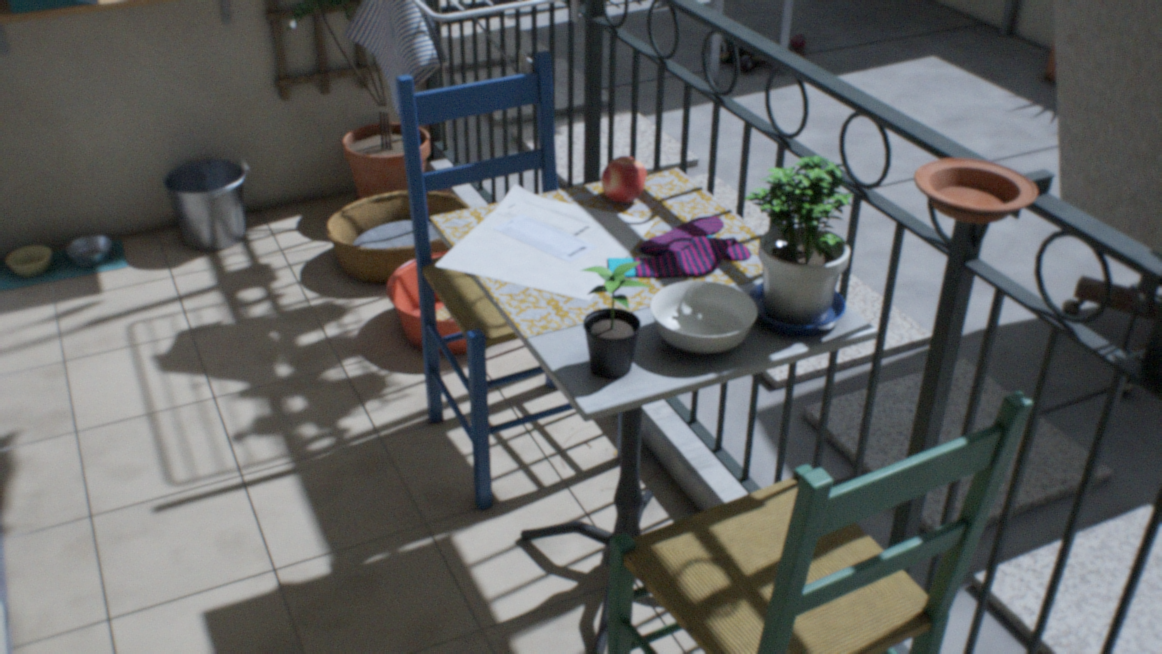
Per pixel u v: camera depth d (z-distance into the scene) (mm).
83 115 3375
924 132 1665
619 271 1663
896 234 1768
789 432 2774
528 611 2285
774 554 1792
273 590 2331
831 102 4550
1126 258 1360
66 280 3371
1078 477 2586
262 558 2408
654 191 2244
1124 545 2401
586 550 2431
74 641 2214
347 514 2523
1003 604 2266
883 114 1722
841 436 2712
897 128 1685
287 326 3163
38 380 2945
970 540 1579
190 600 2306
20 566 2383
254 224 3668
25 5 2931
